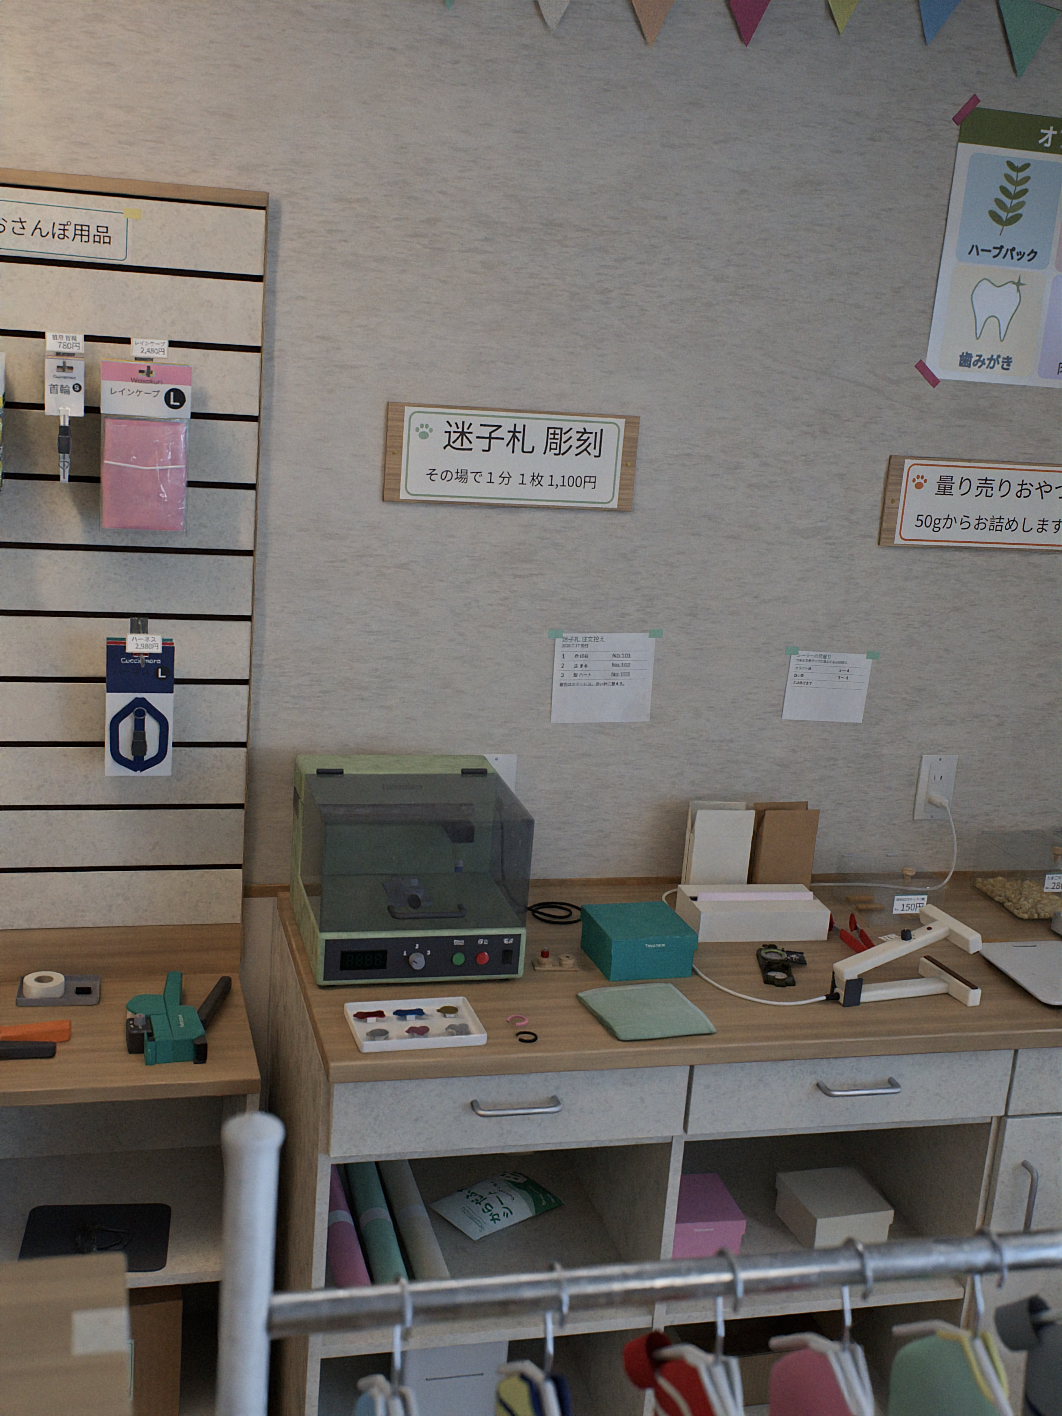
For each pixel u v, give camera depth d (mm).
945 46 2578
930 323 2690
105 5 2267
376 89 2383
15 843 2511
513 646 2653
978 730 2911
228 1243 836
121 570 2446
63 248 2310
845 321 2653
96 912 2571
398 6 2362
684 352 2599
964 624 2849
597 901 2723
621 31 2449
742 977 2465
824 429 2692
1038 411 2780
